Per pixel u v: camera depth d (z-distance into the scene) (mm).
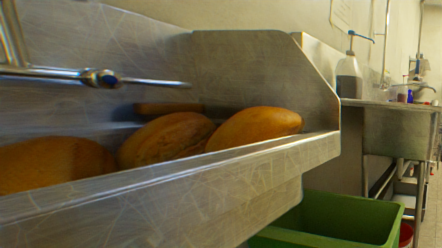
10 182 130
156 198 110
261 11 515
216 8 400
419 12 3467
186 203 127
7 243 62
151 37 287
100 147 191
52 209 72
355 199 696
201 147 275
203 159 151
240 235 208
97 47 232
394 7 1861
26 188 134
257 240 494
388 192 1744
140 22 271
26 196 75
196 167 134
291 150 238
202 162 144
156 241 111
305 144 266
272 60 343
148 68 288
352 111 1241
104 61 240
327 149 327
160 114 283
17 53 166
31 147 146
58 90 205
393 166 2698
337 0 885
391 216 696
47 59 195
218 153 170
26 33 180
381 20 1548
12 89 176
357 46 1185
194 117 282
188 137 261
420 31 1411
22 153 141
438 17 3593
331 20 864
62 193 81
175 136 248
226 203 158
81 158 171
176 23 334
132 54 267
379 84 1420
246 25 478
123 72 260
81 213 81
